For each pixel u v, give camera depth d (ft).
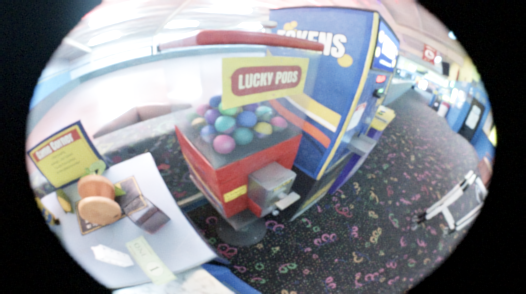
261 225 3.800
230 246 3.265
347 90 1.497
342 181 4.066
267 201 1.436
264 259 3.008
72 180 1.160
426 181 5.089
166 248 0.934
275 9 1.468
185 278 0.855
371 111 2.220
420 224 3.331
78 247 0.547
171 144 2.491
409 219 3.631
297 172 2.706
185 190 3.352
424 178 5.262
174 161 2.726
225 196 1.403
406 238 3.025
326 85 1.651
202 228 3.617
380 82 1.748
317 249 3.225
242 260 2.954
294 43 0.803
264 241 3.450
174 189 3.116
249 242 3.363
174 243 0.990
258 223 3.839
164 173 2.721
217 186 1.272
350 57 1.277
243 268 2.761
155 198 1.339
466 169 5.589
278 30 1.667
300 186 2.806
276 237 3.559
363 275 2.309
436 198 4.163
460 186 2.013
